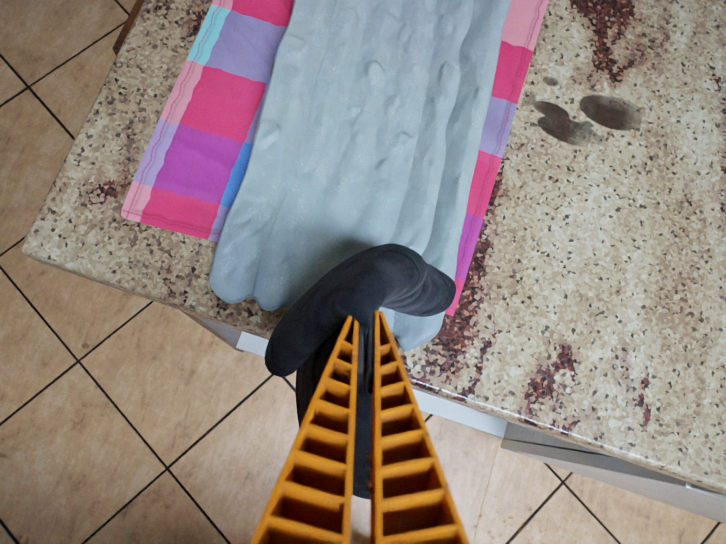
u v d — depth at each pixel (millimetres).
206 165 382
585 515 1241
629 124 416
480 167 398
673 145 416
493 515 1225
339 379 182
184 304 361
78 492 1169
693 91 428
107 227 368
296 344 238
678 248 397
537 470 1254
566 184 402
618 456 372
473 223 388
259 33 408
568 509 1241
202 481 1194
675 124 420
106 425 1203
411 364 364
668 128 419
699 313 388
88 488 1173
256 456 1213
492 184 396
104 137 382
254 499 1194
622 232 397
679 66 432
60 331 1239
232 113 392
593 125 414
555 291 383
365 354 197
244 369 1252
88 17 1416
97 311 1255
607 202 401
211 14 409
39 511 1156
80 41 1399
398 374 179
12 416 1193
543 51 425
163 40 402
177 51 401
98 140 381
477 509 1226
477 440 1259
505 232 390
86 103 1364
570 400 367
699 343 383
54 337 1235
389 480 145
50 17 1407
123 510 1169
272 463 1213
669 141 416
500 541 1214
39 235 363
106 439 1197
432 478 146
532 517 1233
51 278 1263
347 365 177
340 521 137
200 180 380
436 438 1252
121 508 1172
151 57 398
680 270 394
